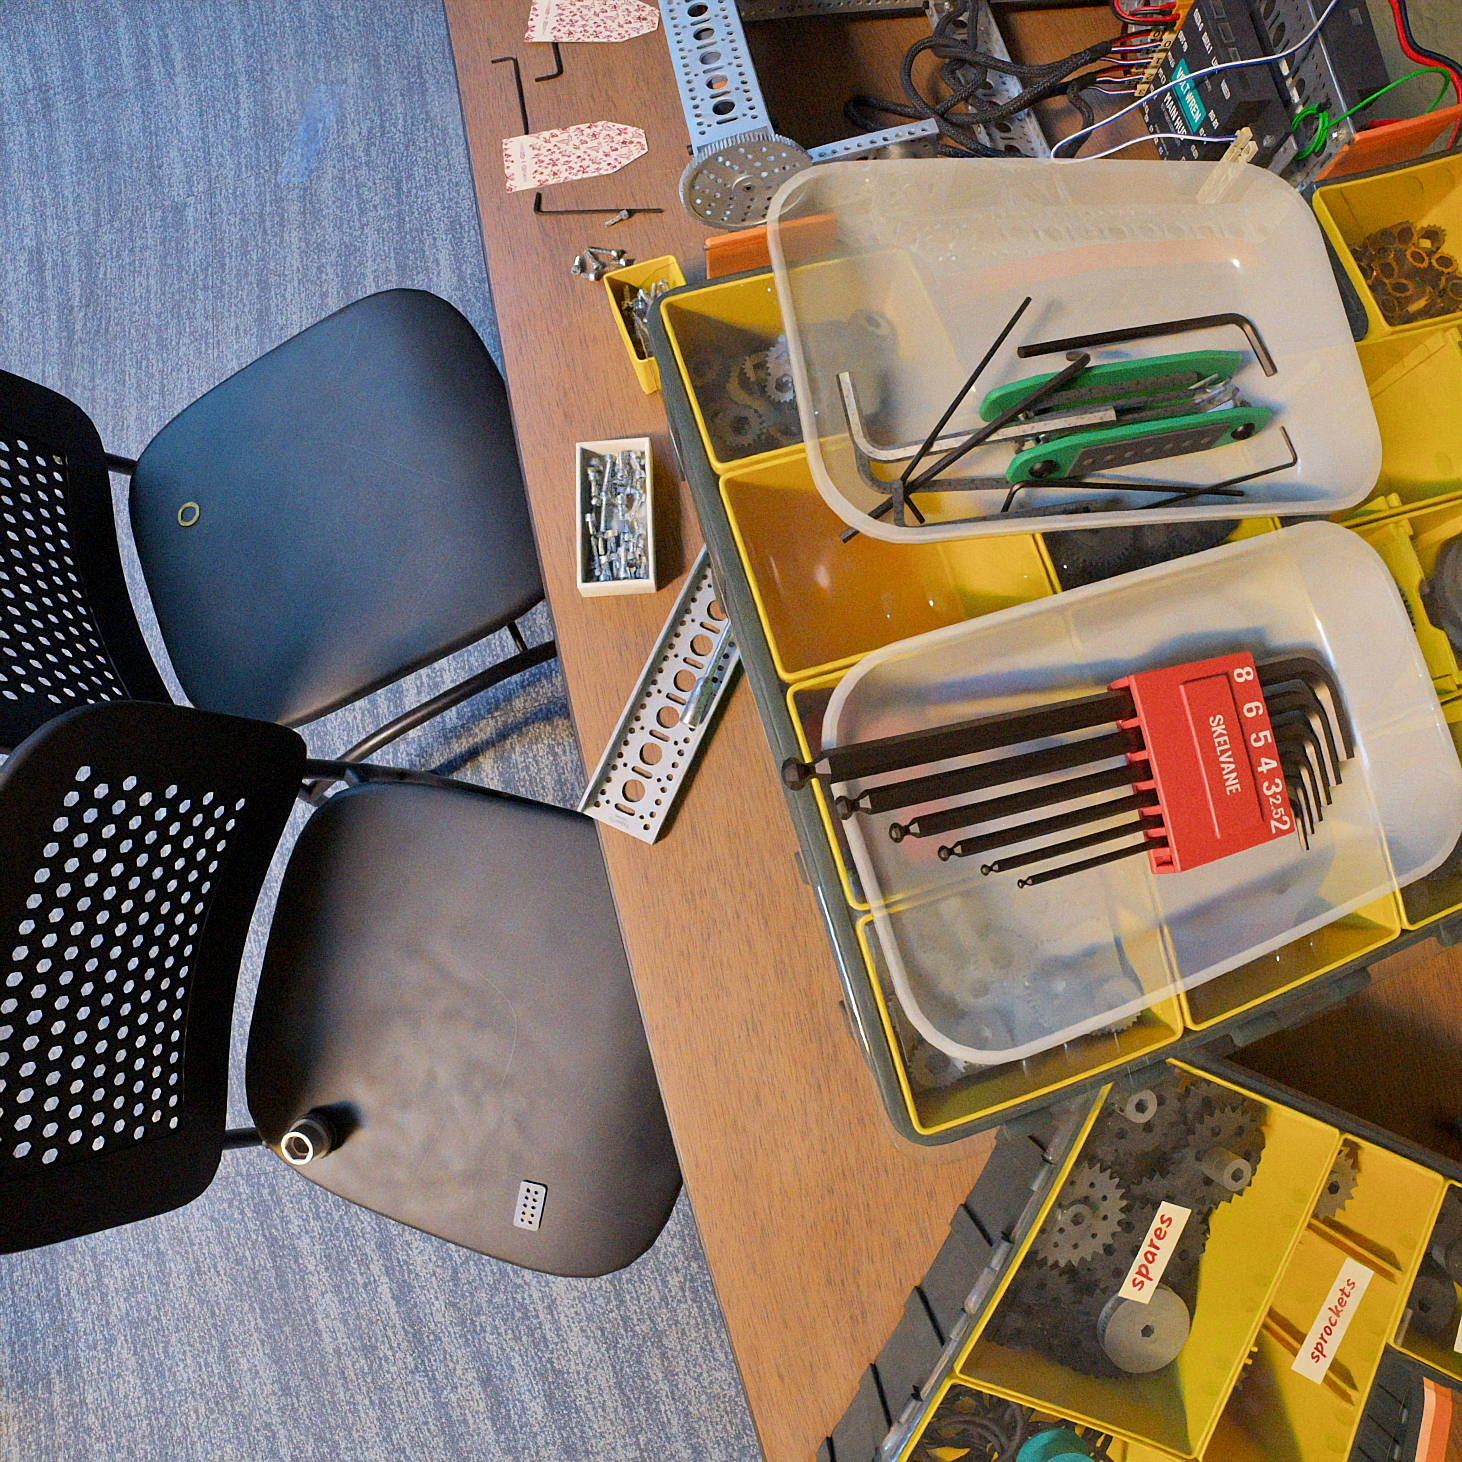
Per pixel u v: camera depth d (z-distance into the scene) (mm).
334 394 858
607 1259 752
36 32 1469
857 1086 497
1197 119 491
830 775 228
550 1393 1142
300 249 1390
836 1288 480
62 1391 1136
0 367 1369
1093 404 270
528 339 558
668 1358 1151
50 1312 1151
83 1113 568
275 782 728
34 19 1473
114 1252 1165
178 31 1469
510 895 792
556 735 1272
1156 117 531
